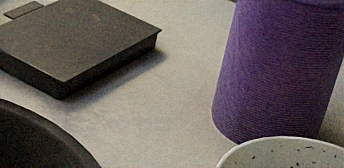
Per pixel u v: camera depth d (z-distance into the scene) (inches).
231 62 20.51
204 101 22.43
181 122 21.40
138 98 21.98
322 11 18.94
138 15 25.90
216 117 21.36
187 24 25.98
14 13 23.31
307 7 18.89
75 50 22.21
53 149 16.63
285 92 19.92
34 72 21.29
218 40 25.46
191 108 22.03
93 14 24.07
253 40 19.76
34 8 23.75
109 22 23.84
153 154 20.05
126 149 20.03
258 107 20.24
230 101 20.74
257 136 20.58
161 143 20.48
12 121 17.06
